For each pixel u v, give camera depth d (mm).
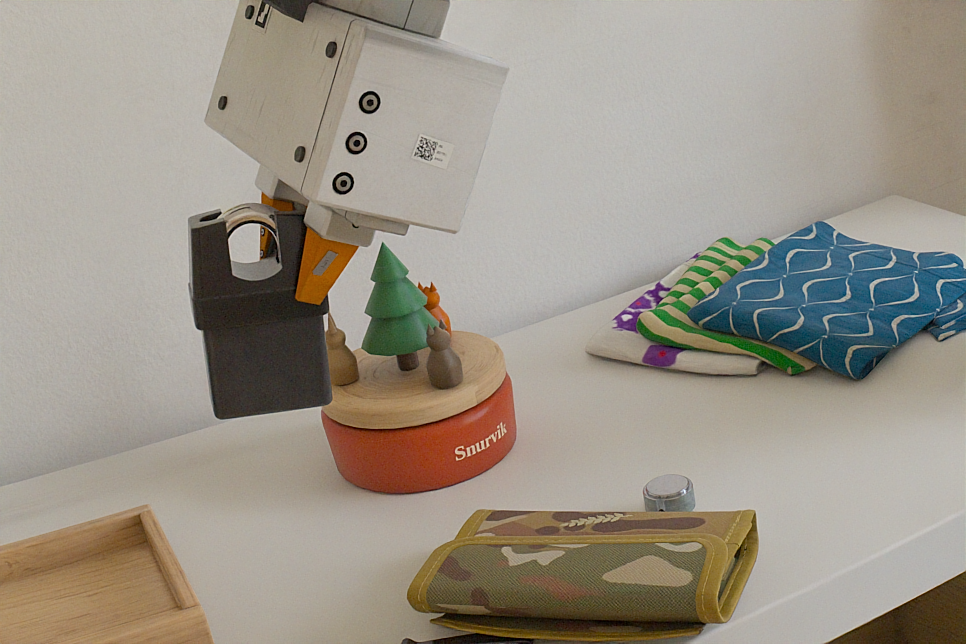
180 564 741
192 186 914
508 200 998
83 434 900
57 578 729
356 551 729
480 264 994
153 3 896
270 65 588
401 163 536
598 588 603
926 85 1127
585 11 1007
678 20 1035
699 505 714
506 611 618
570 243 1019
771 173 1077
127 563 737
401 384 800
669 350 881
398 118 533
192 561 742
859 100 1102
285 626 667
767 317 850
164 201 908
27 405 885
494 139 990
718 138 1057
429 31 579
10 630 680
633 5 1021
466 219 987
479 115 548
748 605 617
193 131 912
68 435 896
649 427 810
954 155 1145
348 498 789
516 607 614
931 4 1122
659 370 882
